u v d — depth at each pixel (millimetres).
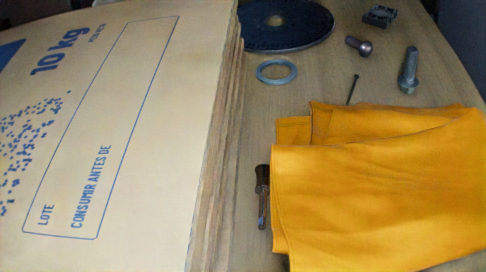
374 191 285
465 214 247
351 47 466
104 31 360
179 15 361
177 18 356
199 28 335
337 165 310
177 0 389
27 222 197
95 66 312
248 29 515
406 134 317
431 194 269
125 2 409
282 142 354
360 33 489
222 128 304
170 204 198
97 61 317
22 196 212
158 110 256
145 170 218
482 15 548
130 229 189
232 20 370
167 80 281
